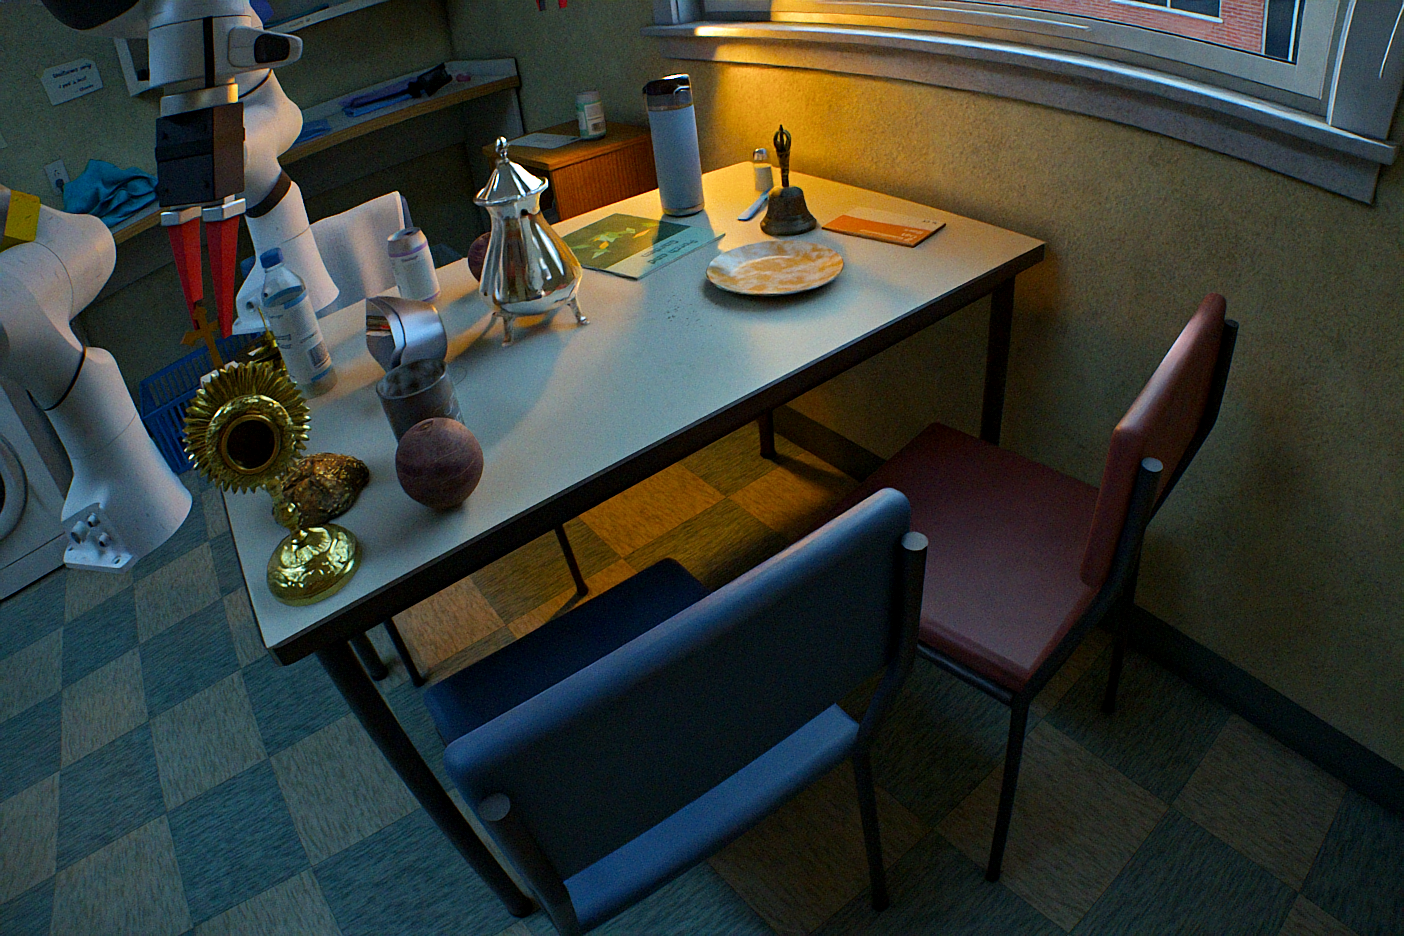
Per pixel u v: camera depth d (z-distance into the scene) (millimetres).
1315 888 886
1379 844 911
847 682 640
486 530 730
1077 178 1091
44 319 567
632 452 807
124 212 1869
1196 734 1196
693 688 512
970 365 1462
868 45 1226
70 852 1125
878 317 994
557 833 496
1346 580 933
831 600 566
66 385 621
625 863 710
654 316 1061
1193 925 902
